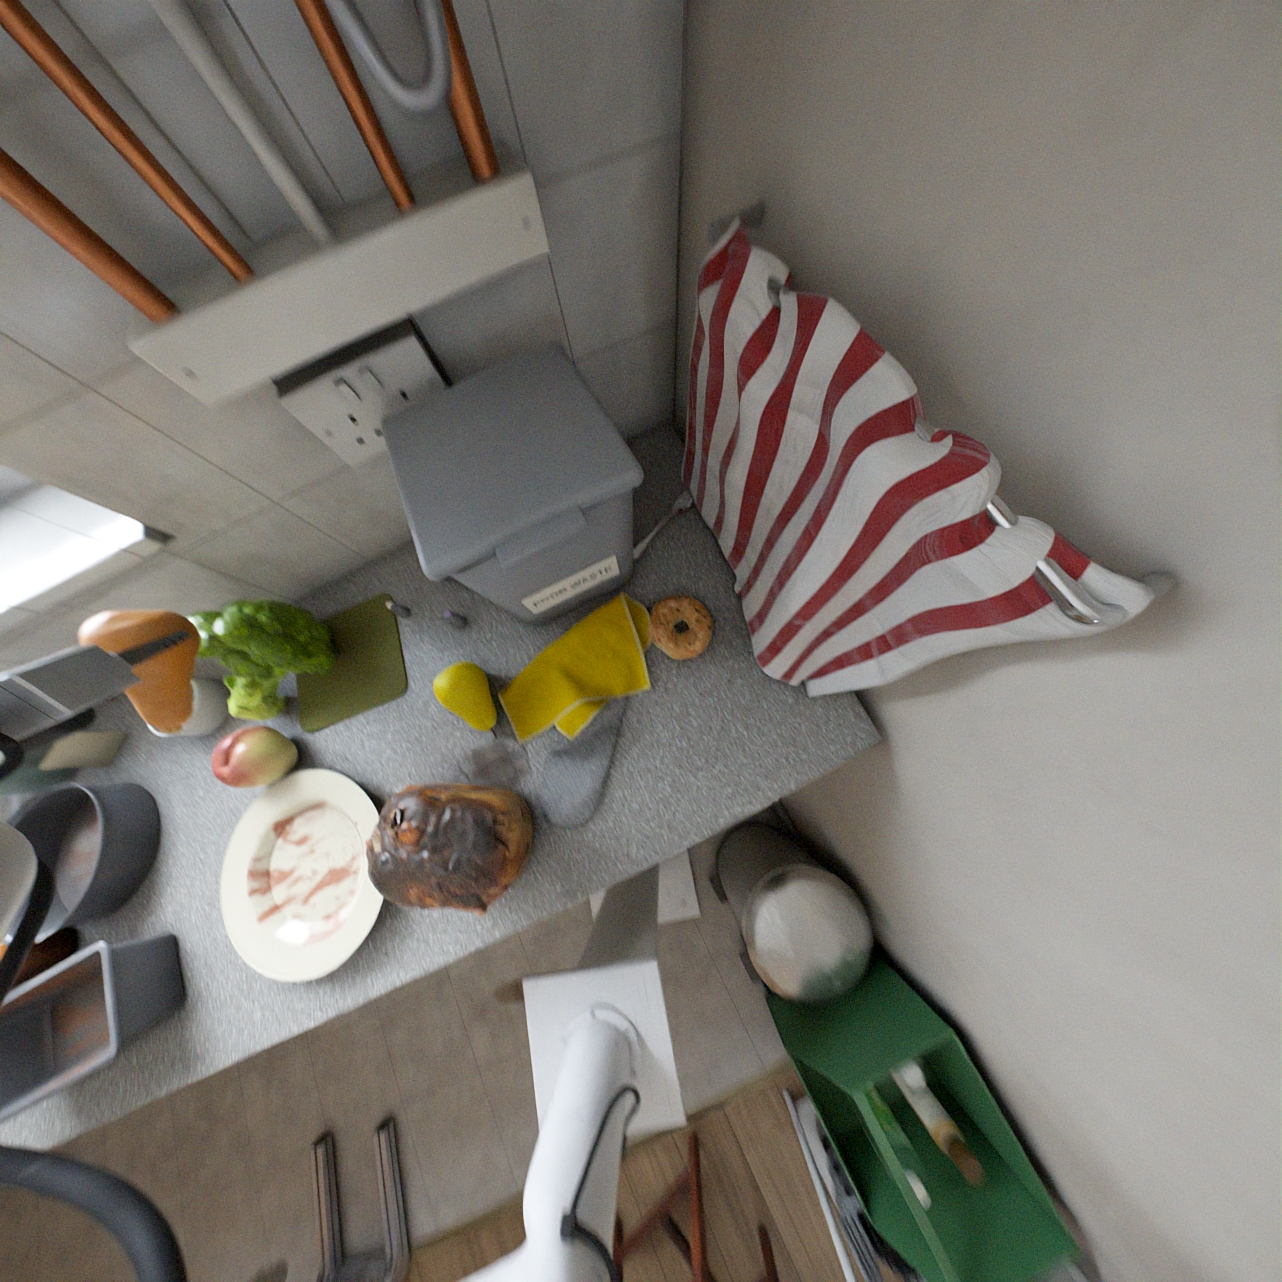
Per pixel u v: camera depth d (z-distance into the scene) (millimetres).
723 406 315
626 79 236
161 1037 373
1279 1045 175
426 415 312
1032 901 309
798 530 281
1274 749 138
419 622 498
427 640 489
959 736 313
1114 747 197
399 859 324
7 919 119
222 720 476
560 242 305
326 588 528
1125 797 202
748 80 209
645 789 416
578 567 375
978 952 429
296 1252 945
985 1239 510
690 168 287
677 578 485
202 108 178
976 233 154
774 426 260
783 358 227
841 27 158
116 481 300
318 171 214
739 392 262
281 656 394
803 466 269
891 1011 637
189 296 216
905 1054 556
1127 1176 335
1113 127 110
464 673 409
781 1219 899
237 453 330
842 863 812
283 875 410
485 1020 1095
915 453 175
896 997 658
